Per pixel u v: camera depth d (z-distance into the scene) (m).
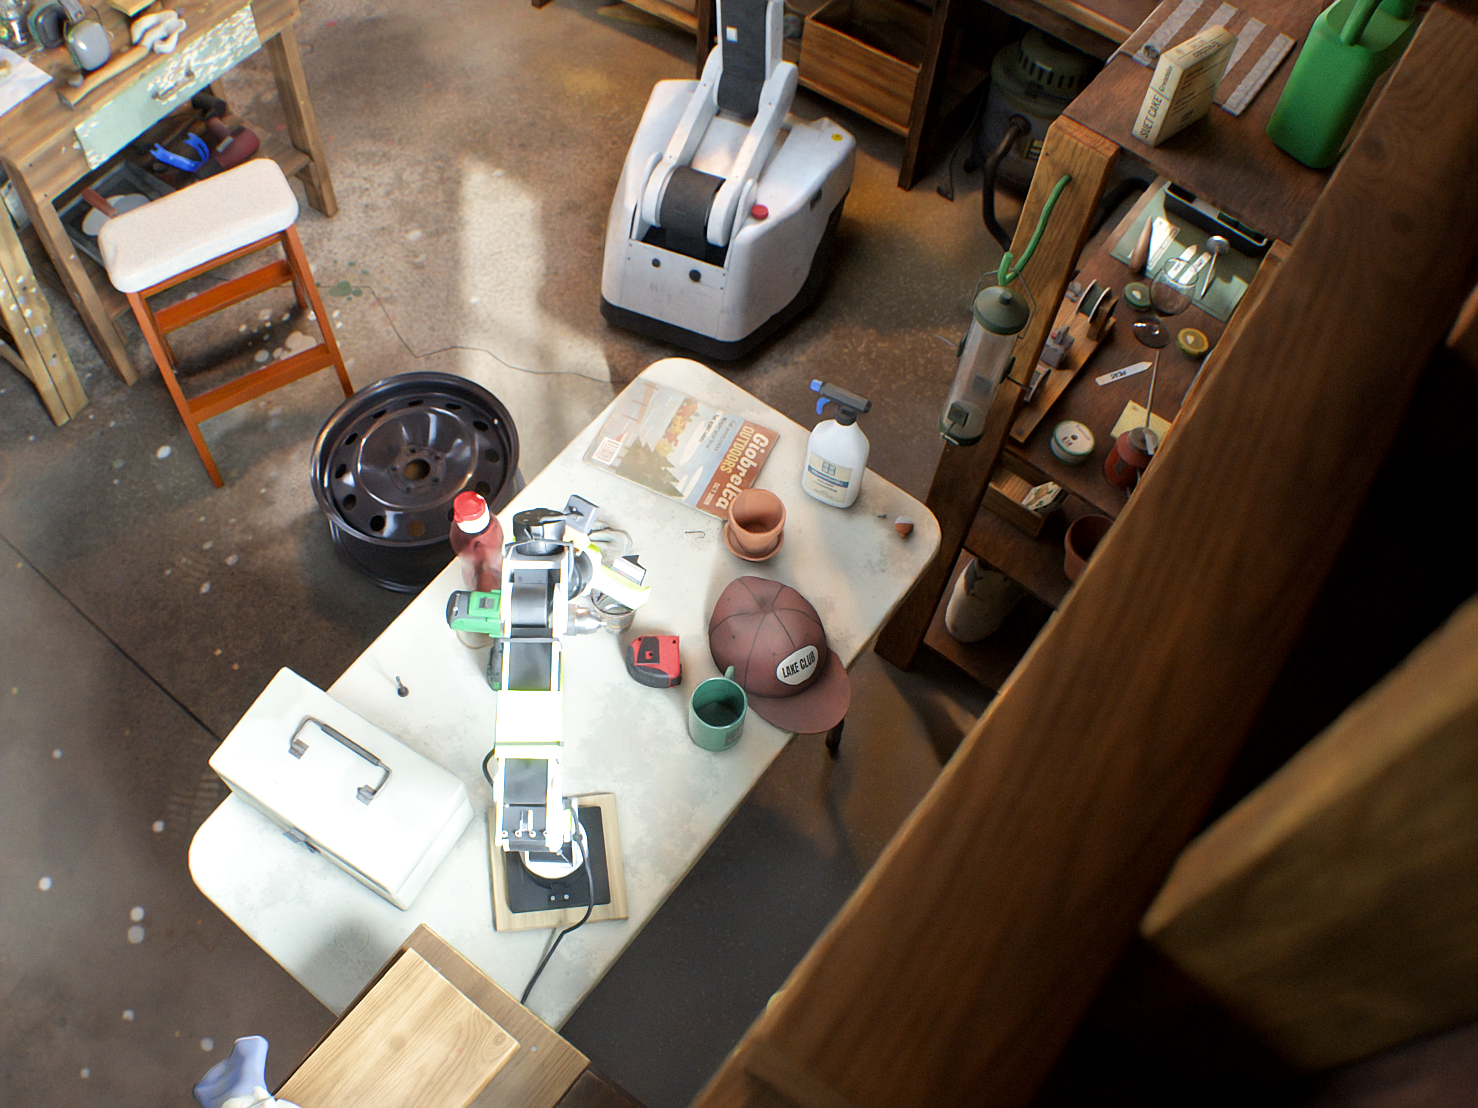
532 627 1.419
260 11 2.603
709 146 2.914
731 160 2.902
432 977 1.536
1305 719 0.577
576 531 1.491
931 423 3.057
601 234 3.309
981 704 2.737
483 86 3.579
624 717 1.906
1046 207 1.496
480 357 3.120
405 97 3.558
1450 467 0.586
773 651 1.855
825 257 3.139
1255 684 0.456
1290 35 1.573
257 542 2.882
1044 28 2.690
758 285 2.933
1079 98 1.476
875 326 3.187
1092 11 2.552
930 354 3.151
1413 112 0.613
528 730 1.373
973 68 3.375
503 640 1.400
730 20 2.629
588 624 1.736
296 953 1.741
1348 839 0.296
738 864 2.575
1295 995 0.373
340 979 1.727
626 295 3.017
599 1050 2.409
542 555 1.454
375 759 1.712
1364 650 0.594
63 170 2.431
